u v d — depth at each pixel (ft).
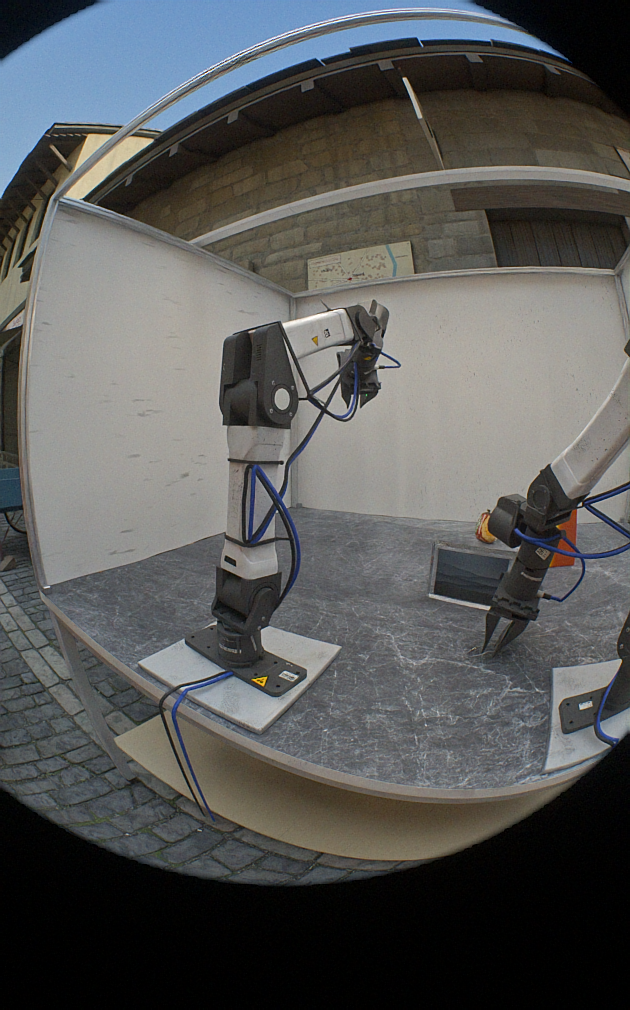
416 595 2.220
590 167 3.291
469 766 0.674
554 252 4.453
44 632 4.740
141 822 1.381
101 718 2.061
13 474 9.374
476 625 1.700
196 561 2.955
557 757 0.458
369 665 1.494
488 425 3.725
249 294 4.234
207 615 2.037
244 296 4.154
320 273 6.304
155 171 7.625
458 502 3.915
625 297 2.575
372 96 5.336
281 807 1.570
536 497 1.255
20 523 10.821
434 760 0.769
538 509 1.233
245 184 7.325
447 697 1.140
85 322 2.468
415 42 3.380
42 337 2.151
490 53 2.738
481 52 2.832
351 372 2.415
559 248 4.384
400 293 4.238
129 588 2.309
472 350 3.796
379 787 0.719
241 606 1.441
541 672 1.086
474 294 3.741
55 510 2.250
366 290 4.472
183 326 3.350
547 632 1.402
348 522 4.177
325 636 1.808
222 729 1.073
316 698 1.267
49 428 2.236
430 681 1.286
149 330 3.010
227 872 0.736
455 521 3.901
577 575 1.945
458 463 3.921
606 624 1.202
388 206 5.625
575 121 3.064
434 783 0.642
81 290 2.403
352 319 1.926
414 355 4.175
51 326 2.208
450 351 3.943
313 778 0.892
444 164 4.954
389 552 3.113
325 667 1.482
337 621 1.972
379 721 1.070
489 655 1.376
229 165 7.605
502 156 4.320
